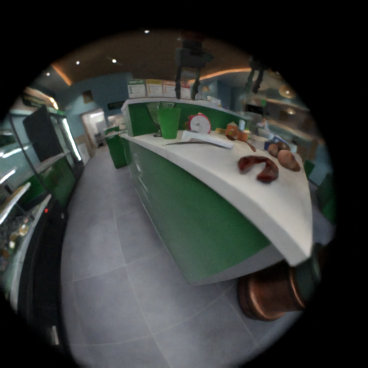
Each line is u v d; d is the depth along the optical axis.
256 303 0.296
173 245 0.527
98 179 1.997
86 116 4.339
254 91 0.167
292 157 0.116
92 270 0.729
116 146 1.873
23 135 0.672
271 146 0.203
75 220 1.191
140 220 1.110
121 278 0.692
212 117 0.524
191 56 0.102
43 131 0.961
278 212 0.064
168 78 2.923
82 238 0.979
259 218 0.078
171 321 0.445
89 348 0.227
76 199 1.565
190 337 0.340
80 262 0.776
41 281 0.390
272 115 1.928
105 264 0.777
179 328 0.401
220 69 1.502
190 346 0.289
